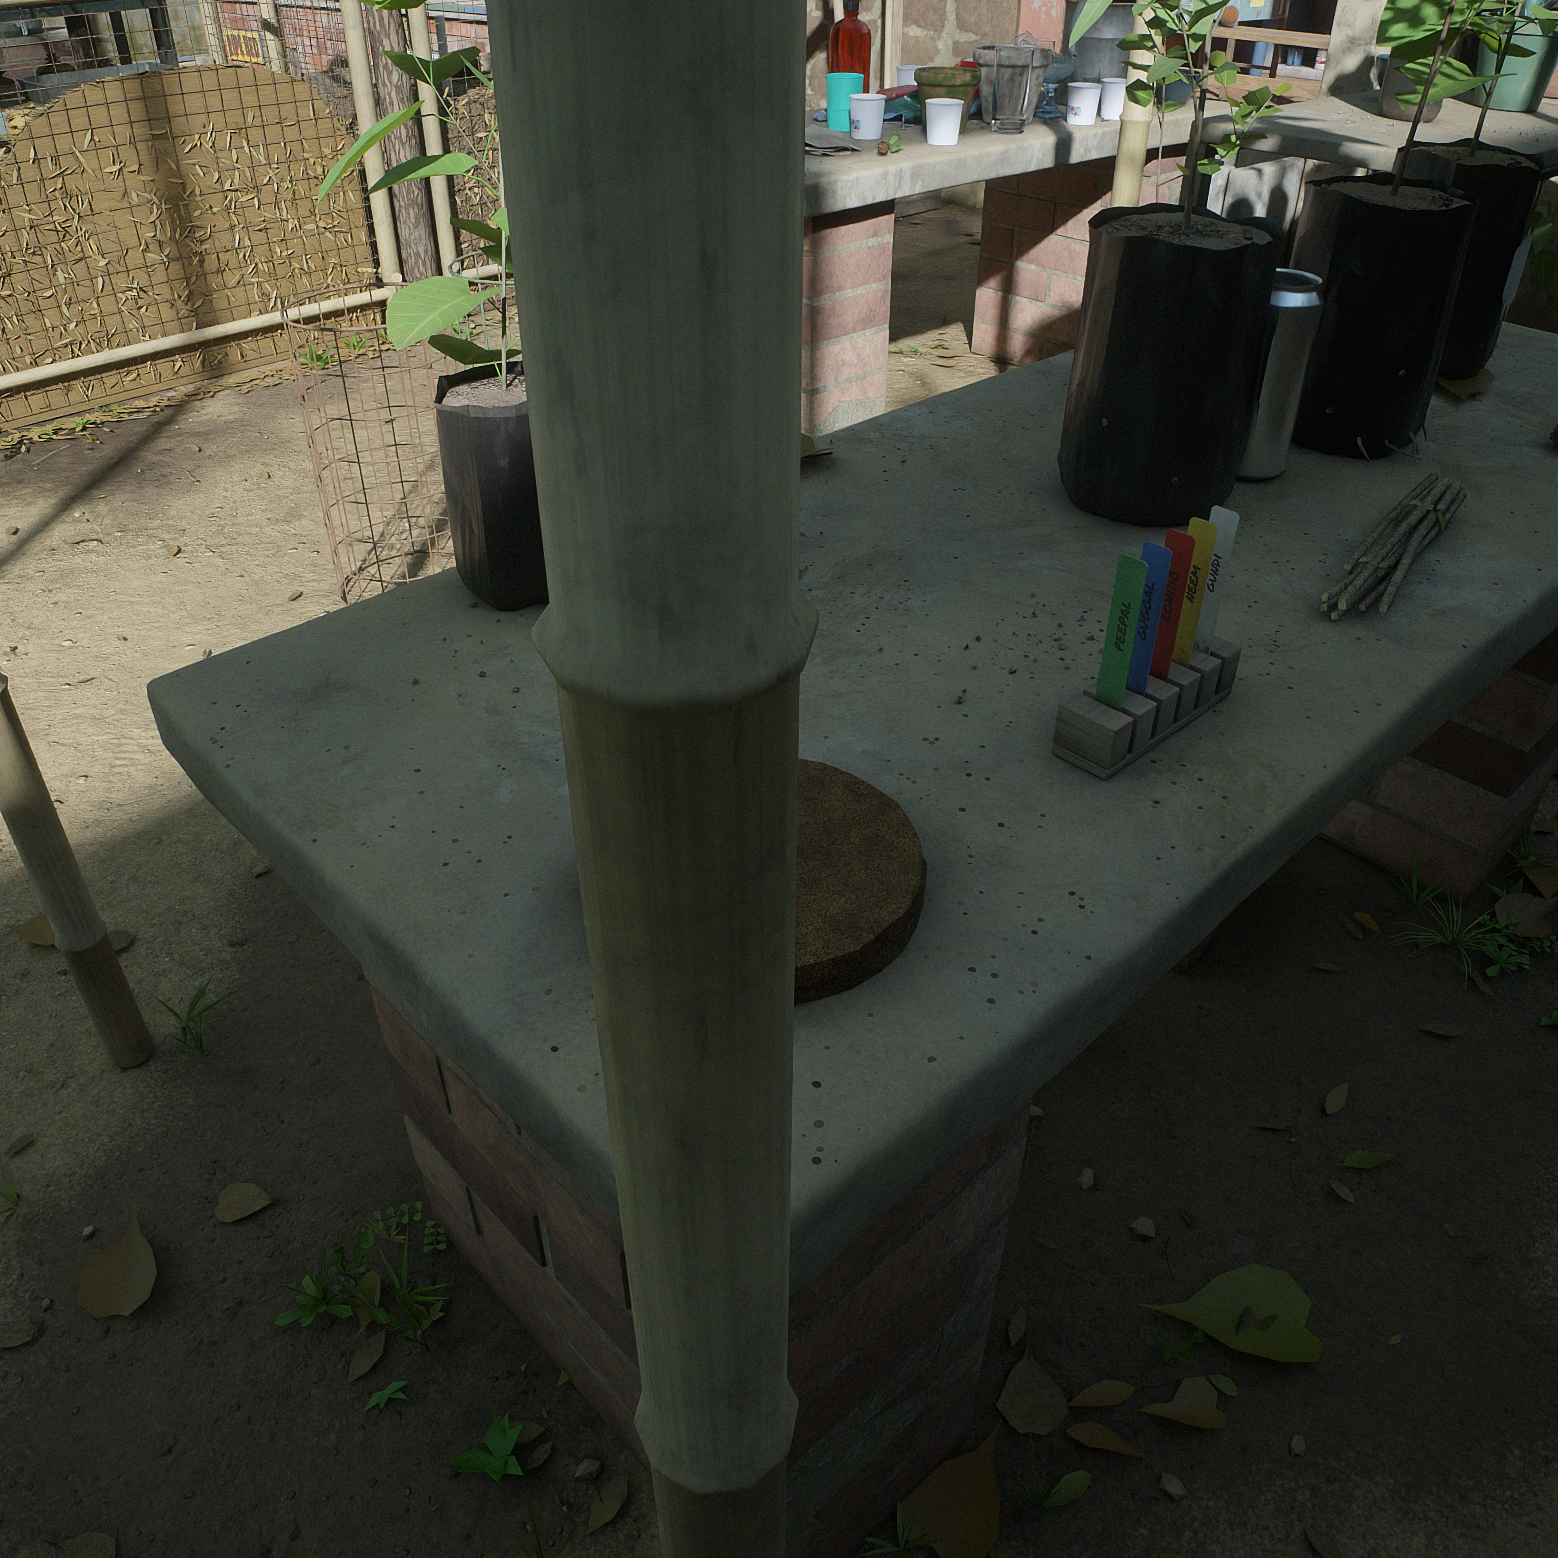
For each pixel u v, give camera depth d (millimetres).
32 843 1184
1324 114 1953
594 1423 1055
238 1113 1324
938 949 624
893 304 3760
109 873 1639
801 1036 578
